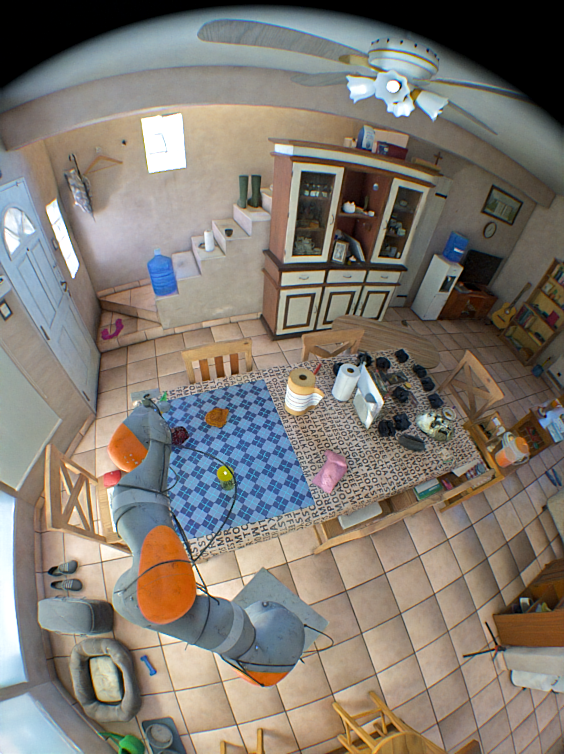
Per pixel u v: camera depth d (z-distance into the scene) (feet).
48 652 4.369
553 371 9.177
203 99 3.203
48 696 3.486
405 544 6.266
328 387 5.336
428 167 4.819
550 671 2.898
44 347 5.167
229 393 5.162
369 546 6.253
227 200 7.876
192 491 4.185
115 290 9.561
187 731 3.991
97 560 5.799
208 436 4.682
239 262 8.123
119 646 4.613
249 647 1.826
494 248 9.050
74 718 3.460
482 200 6.766
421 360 7.748
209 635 1.682
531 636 3.832
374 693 4.358
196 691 4.501
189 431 4.719
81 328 7.576
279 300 8.343
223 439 4.662
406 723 4.002
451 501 6.405
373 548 6.227
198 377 8.727
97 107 2.635
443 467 4.525
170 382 8.599
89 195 5.801
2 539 4.328
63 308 6.271
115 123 4.333
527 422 7.979
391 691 4.469
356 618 5.406
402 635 5.144
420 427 4.896
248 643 1.825
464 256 9.427
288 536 6.358
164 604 1.391
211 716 4.221
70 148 4.438
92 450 7.281
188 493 4.166
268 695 4.527
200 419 4.849
